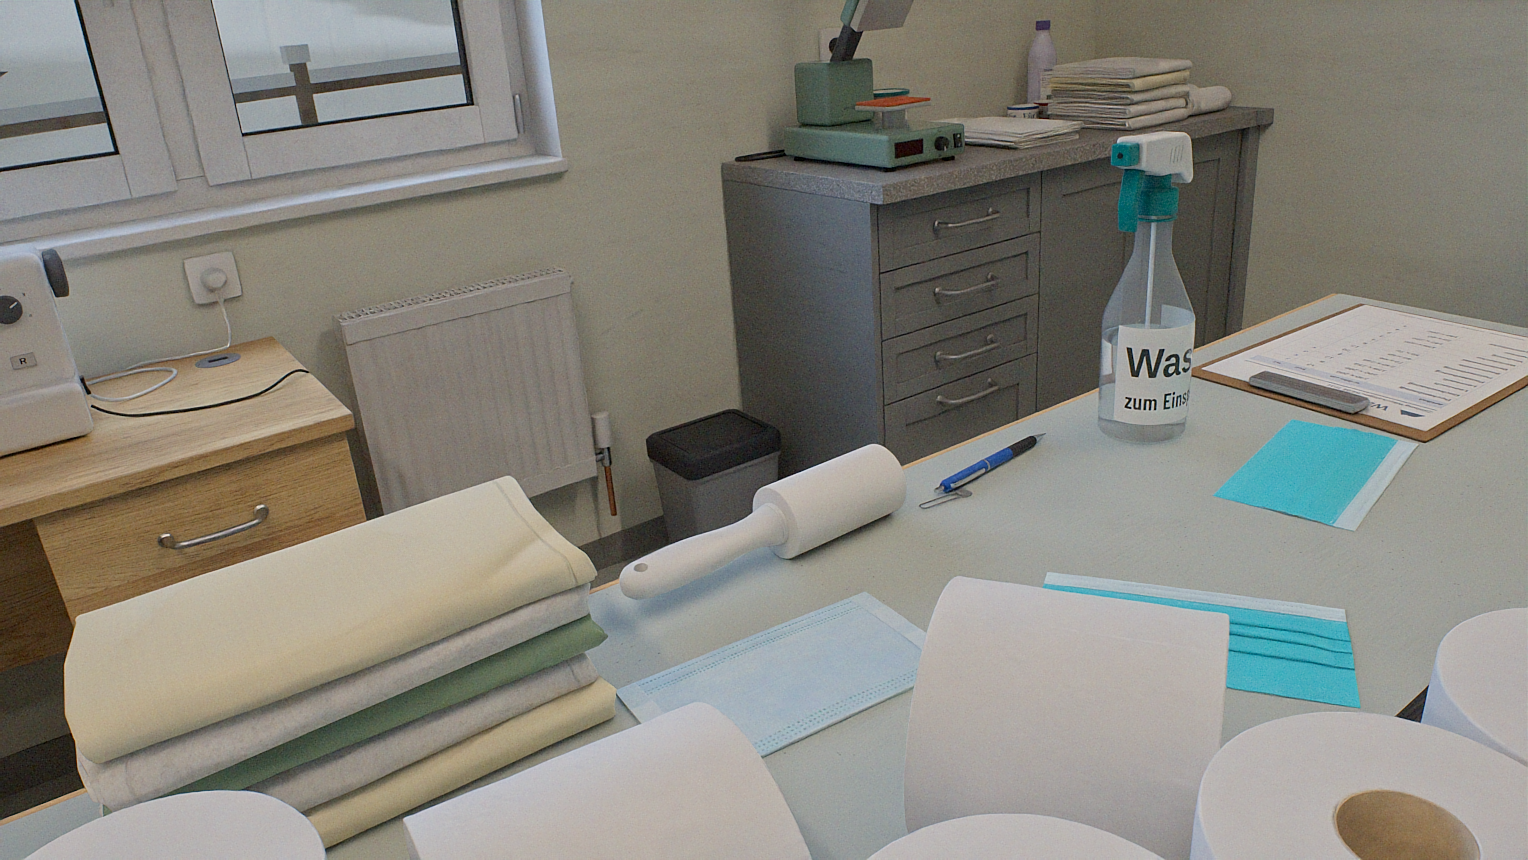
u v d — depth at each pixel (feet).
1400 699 1.755
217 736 1.452
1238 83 9.032
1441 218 7.979
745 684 1.922
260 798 1.175
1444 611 1.979
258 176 6.491
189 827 1.136
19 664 5.498
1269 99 8.845
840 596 2.203
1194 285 9.183
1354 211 8.520
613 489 7.984
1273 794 1.065
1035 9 9.509
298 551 1.790
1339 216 8.634
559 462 7.519
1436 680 1.226
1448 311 8.126
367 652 1.538
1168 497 2.502
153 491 4.567
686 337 8.260
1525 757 1.079
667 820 1.113
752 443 7.659
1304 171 8.772
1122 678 1.287
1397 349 3.285
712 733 1.216
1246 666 1.869
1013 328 7.911
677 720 1.258
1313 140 8.635
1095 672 1.301
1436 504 2.368
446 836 1.091
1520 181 7.457
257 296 6.344
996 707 1.316
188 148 6.276
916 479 2.697
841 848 1.550
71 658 1.513
